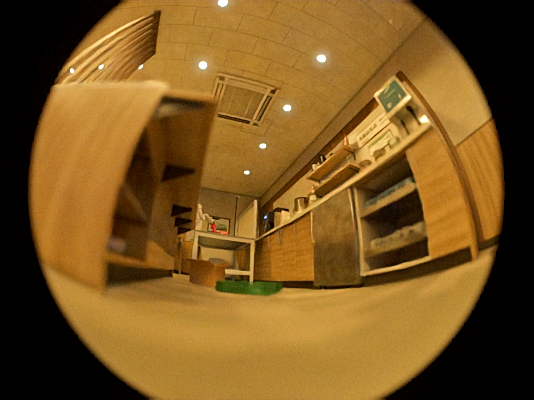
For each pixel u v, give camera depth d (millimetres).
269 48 1896
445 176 673
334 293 1072
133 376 63
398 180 1422
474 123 681
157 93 572
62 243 248
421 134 862
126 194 528
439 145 716
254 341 254
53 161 293
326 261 1602
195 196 1462
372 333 213
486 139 578
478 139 664
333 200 1708
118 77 1196
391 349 128
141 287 598
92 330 98
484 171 625
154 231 975
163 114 577
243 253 5178
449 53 721
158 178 927
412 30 1071
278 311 581
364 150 2240
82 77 636
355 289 1105
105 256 334
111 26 983
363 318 331
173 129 781
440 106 1050
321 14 1326
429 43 927
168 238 1582
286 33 1663
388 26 1190
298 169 4021
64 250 245
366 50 1671
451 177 629
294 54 1964
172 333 219
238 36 1708
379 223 1493
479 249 584
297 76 2307
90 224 322
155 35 1412
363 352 150
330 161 2683
